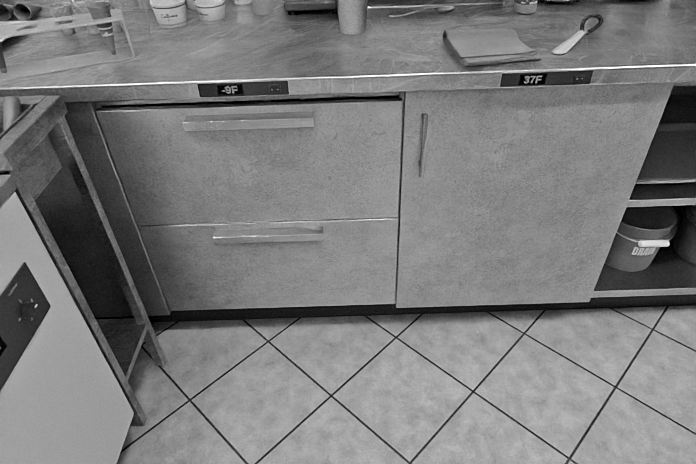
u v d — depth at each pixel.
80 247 1.436
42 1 1.659
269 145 1.240
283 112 1.185
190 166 1.274
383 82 1.118
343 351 1.641
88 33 1.396
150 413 1.487
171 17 1.395
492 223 1.405
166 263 1.480
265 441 1.409
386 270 1.511
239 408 1.491
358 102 1.175
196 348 1.668
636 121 1.215
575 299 1.603
